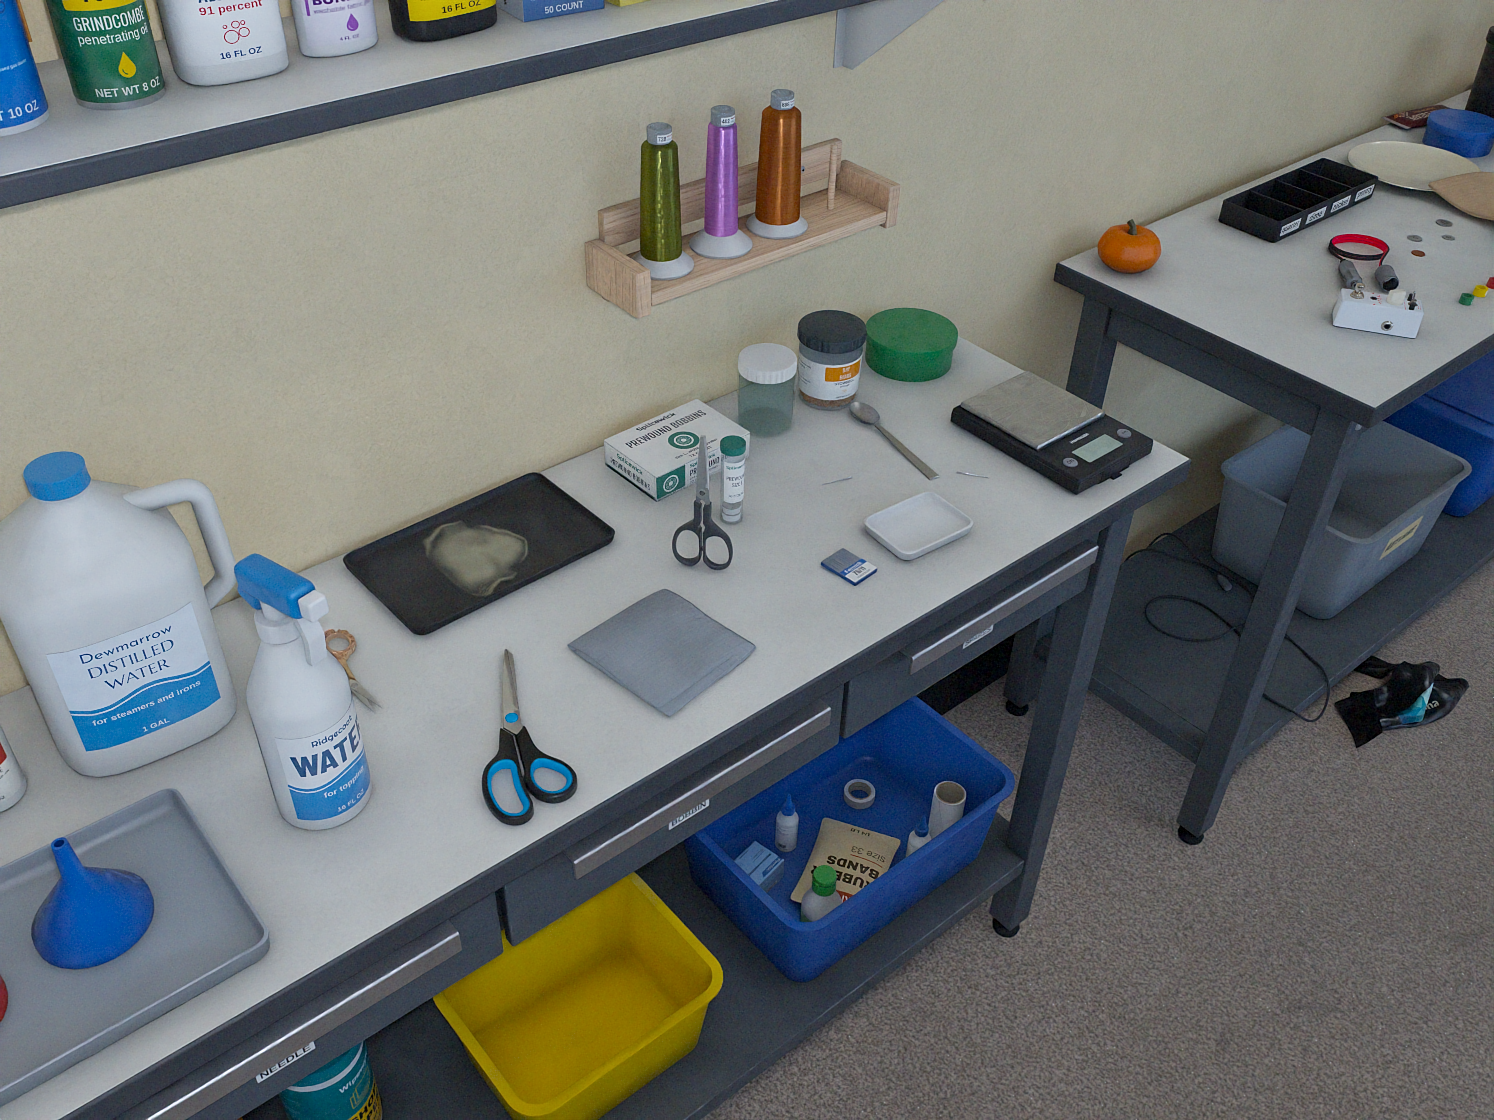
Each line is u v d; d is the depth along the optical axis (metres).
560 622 1.268
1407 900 2.134
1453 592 2.751
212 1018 0.932
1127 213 1.997
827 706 1.282
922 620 1.288
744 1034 1.702
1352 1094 1.869
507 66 0.973
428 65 0.962
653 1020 1.710
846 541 1.377
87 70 0.862
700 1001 1.580
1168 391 2.384
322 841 1.056
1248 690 1.978
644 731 1.158
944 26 1.539
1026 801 1.873
